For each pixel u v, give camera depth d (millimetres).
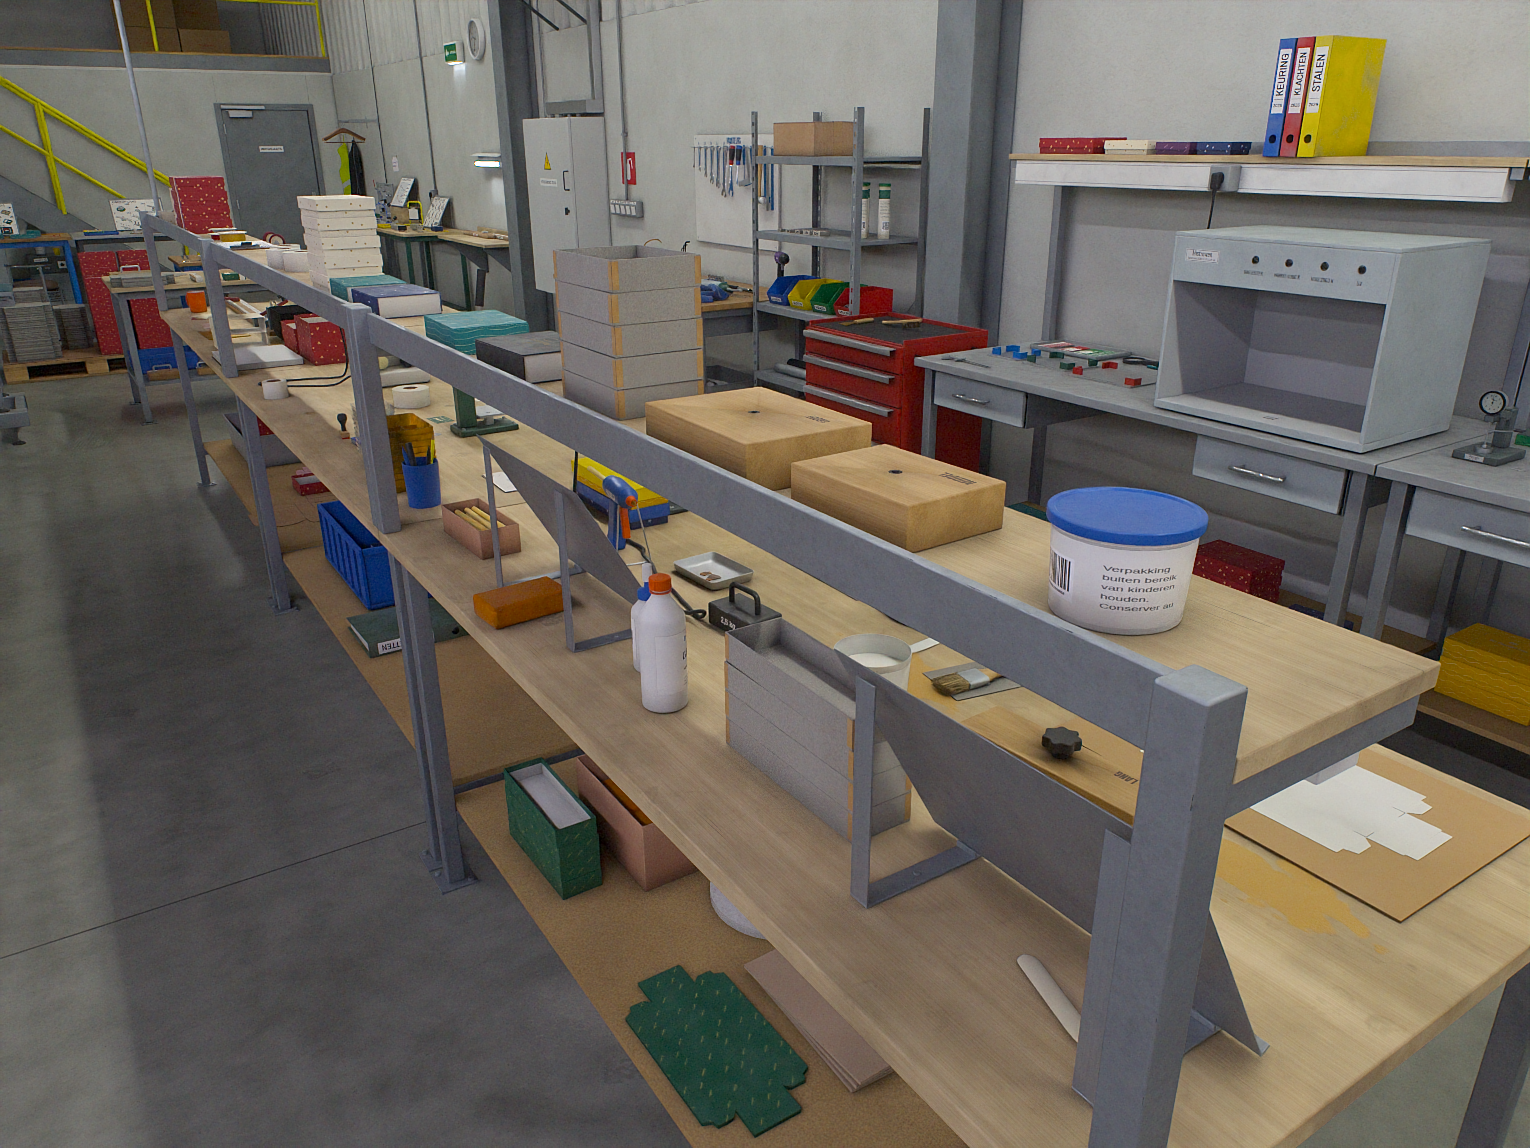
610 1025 1953
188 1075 2124
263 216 13016
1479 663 2981
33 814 2952
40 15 14114
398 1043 2196
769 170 5963
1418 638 3424
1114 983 750
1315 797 1378
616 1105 2053
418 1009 2282
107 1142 1982
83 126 10973
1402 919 1164
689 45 6403
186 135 12357
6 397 6895
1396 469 2750
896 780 1306
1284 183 3270
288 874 2705
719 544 2264
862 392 4502
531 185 8058
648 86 6892
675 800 1387
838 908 1191
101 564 4701
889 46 5015
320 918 2551
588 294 1488
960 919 1173
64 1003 2303
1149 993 724
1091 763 1374
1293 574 3870
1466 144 3073
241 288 7098
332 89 13011
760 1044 1892
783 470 1190
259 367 4045
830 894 1213
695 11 6277
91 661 3822
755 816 1354
